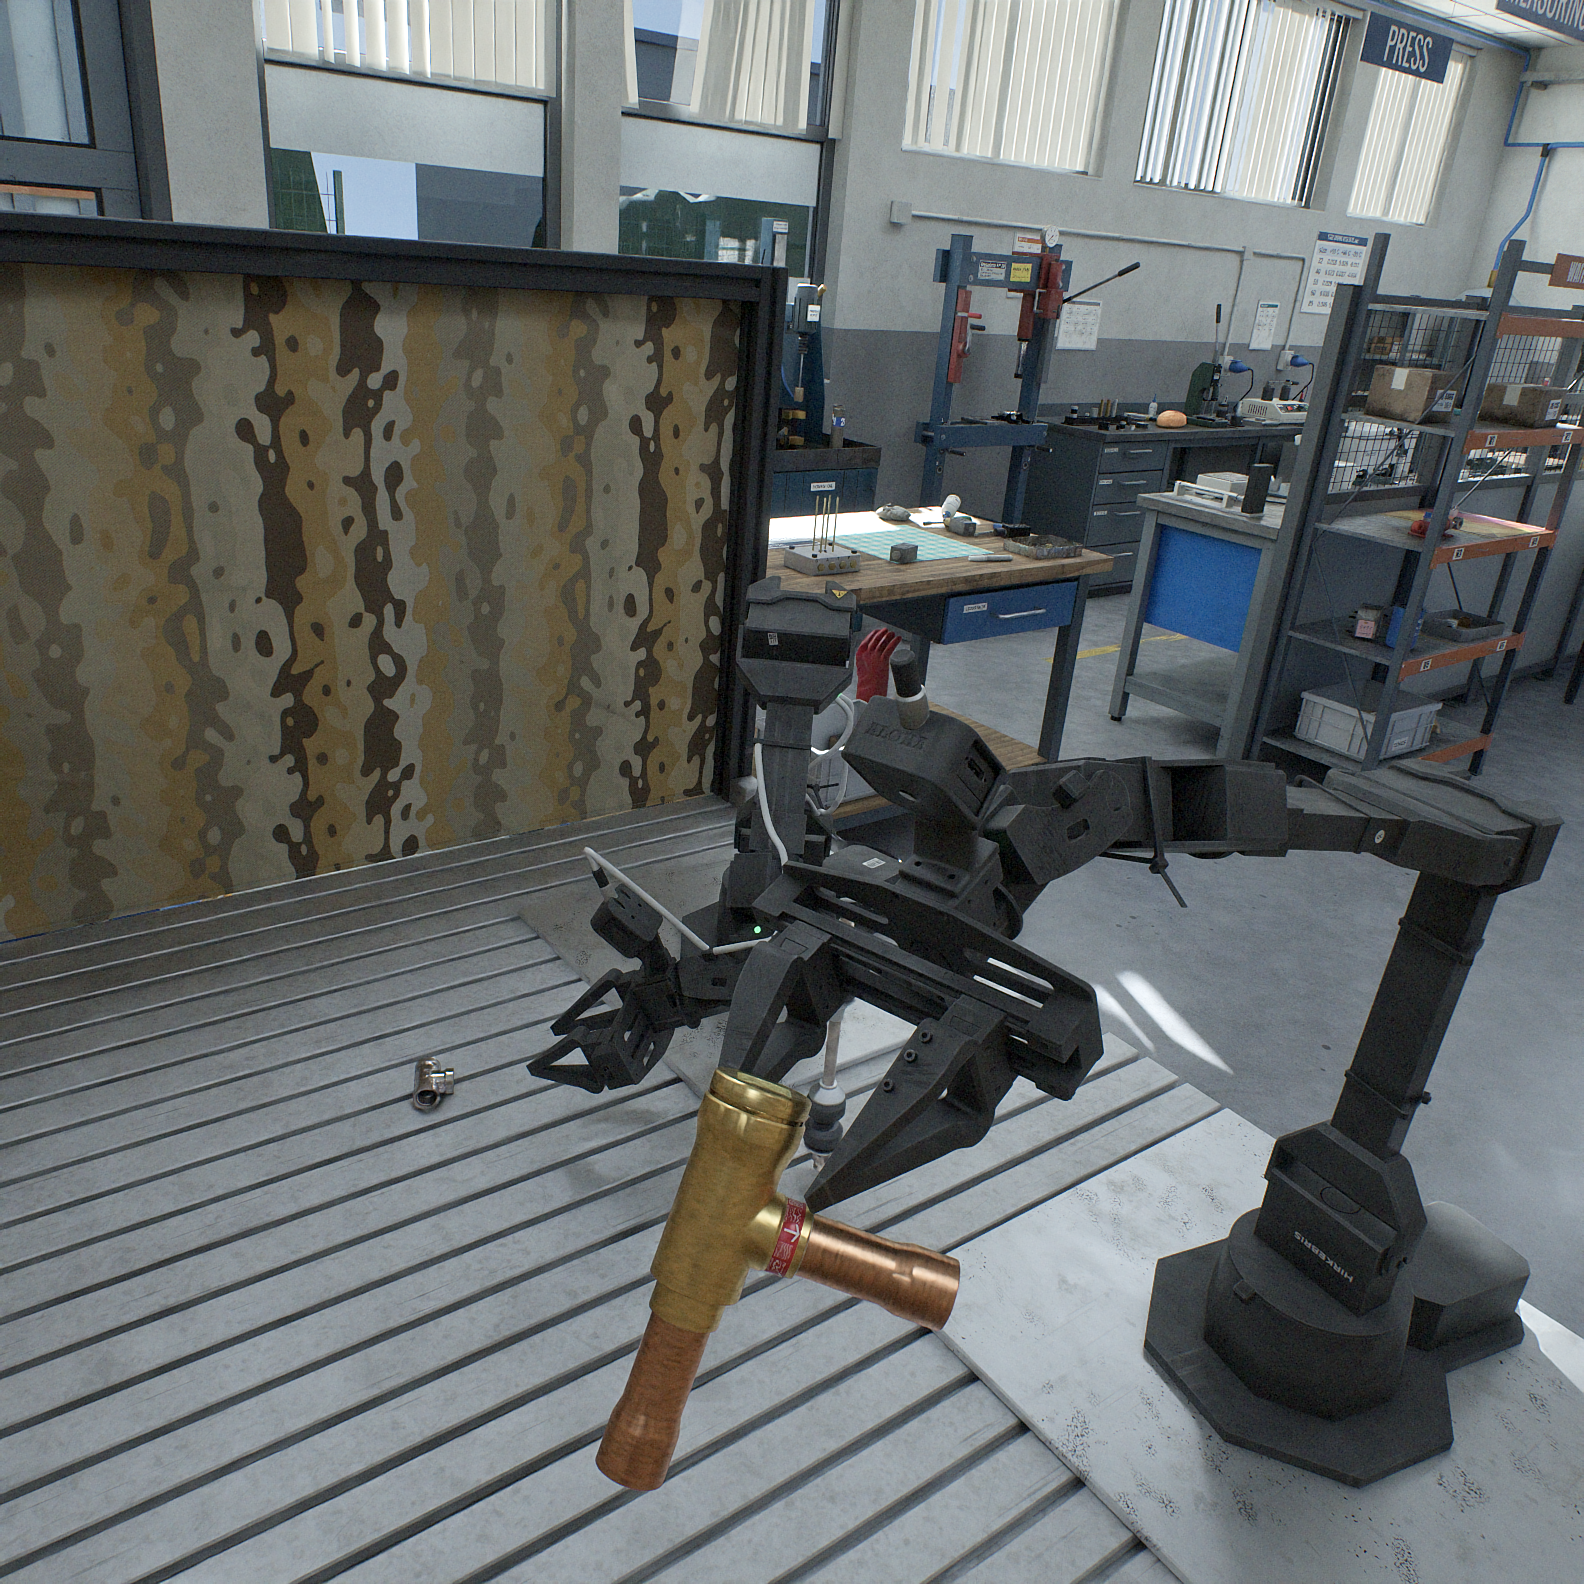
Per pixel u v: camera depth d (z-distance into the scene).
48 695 1.242
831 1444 0.831
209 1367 0.848
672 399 1.527
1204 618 4.666
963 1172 1.089
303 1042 1.185
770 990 0.489
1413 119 8.028
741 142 5.330
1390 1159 0.830
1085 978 3.177
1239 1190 1.081
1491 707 4.680
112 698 1.278
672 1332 0.440
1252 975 3.256
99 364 1.166
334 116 4.362
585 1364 0.876
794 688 1.073
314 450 1.305
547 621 1.537
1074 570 3.629
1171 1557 0.767
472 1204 1.008
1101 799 0.534
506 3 4.496
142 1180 1.008
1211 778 0.563
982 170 6.004
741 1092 0.442
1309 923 3.548
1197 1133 1.149
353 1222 0.980
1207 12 6.550
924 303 6.080
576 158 4.800
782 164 5.486
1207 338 7.477
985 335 6.395
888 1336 0.918
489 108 4.664
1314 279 7.897
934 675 5.374
